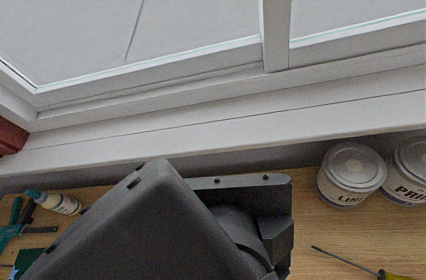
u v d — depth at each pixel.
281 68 0.430
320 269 0.463
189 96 0.491
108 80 0.515
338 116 0.401
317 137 0.395
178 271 0.062
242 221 0.154
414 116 0.364
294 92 0.454
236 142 0.432
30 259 0.663
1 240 0.702
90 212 0.093
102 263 0.058
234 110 0.473
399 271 0.429
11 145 0.584
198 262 0.063
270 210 0.174
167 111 0.526
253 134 0.431
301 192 0.550
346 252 0.466
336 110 0.408
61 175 0.758
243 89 0.469
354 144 0.454
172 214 0.061
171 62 0.470
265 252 0.136
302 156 0.606
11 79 0.519
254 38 0.434
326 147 0.562
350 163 0.436
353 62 0.405
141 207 0.059
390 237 0.459
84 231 0.066
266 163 0.647
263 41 0.388
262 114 0.452
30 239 0.701
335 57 0.406
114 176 0.756
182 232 0.062
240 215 0.161
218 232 0.067
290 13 0.340
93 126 0.573
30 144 0.607
